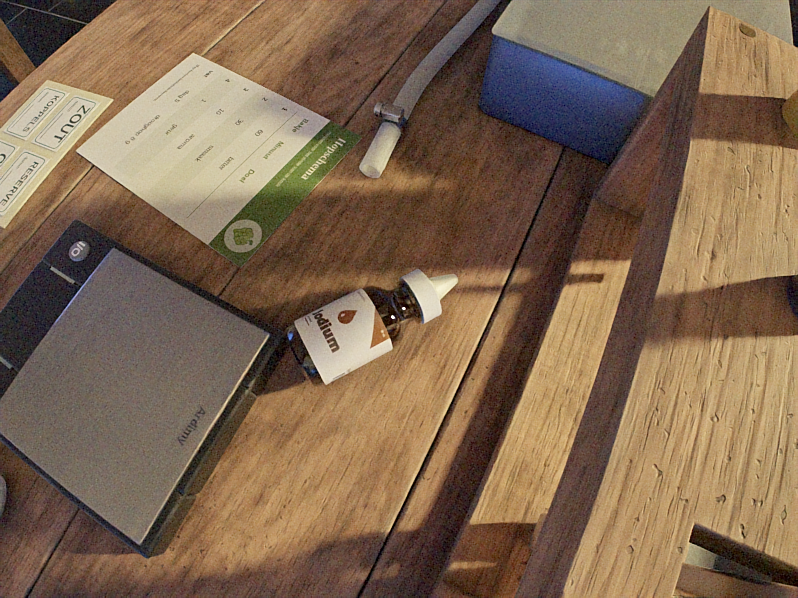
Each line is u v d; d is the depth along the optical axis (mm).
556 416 189
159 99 269
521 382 203
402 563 171
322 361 177
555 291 222
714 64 126
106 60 287
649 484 76
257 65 284
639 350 87
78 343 182
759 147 112
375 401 198
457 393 202
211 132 258
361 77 280
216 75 278
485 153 257
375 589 167
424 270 225
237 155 251
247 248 226
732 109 118
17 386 173
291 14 308
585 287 215
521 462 181
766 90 123
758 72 126
